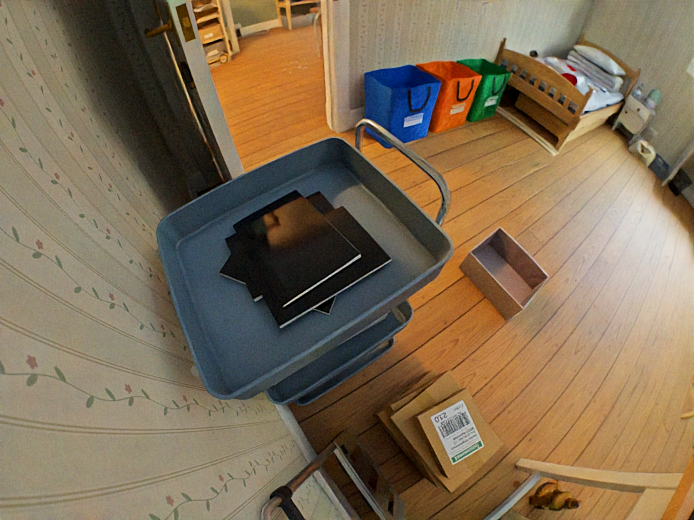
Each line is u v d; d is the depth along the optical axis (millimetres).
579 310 1149
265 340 409
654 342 1014
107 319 257
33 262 156
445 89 1479
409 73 1579
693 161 1472
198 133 1248
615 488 348
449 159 1668
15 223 139
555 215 1461
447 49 1611
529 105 1937
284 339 411
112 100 508
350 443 783
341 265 437
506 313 1119
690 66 962
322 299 418
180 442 268
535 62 1552
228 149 629
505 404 959
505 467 827
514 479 796
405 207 475
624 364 981
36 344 130
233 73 2476
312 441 914
